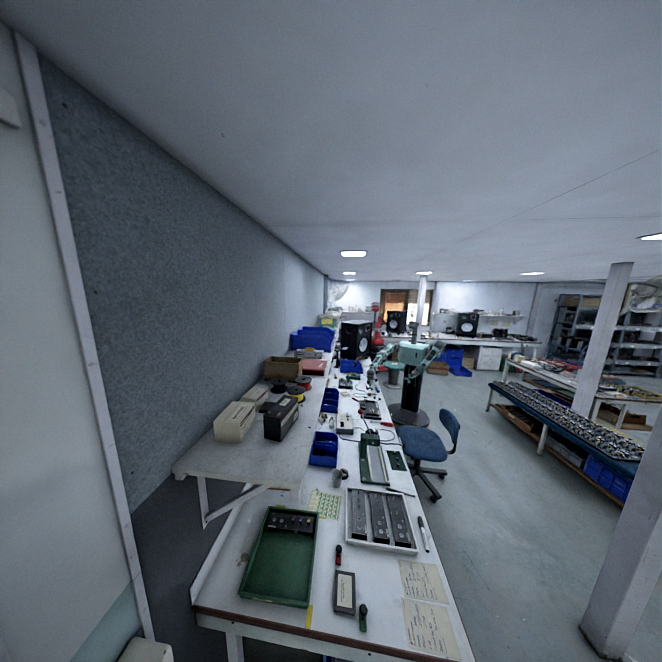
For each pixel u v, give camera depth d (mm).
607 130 443
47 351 334
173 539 607
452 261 2213
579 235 1204
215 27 280
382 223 1052
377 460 1292
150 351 511
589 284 5119
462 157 537
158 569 560
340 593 718
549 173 601
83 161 369
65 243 346
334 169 598
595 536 1600
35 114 308
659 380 4650
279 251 1427
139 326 482
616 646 1037
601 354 2265
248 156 547
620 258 1893
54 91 330
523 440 2650
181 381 613
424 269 2961
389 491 1107
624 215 900
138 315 478
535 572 1386
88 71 340
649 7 254
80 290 368
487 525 1664
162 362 546
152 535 538
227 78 347
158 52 311
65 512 365
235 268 880
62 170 343
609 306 2178
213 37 291
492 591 1293
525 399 2631
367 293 5829
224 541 874
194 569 703
